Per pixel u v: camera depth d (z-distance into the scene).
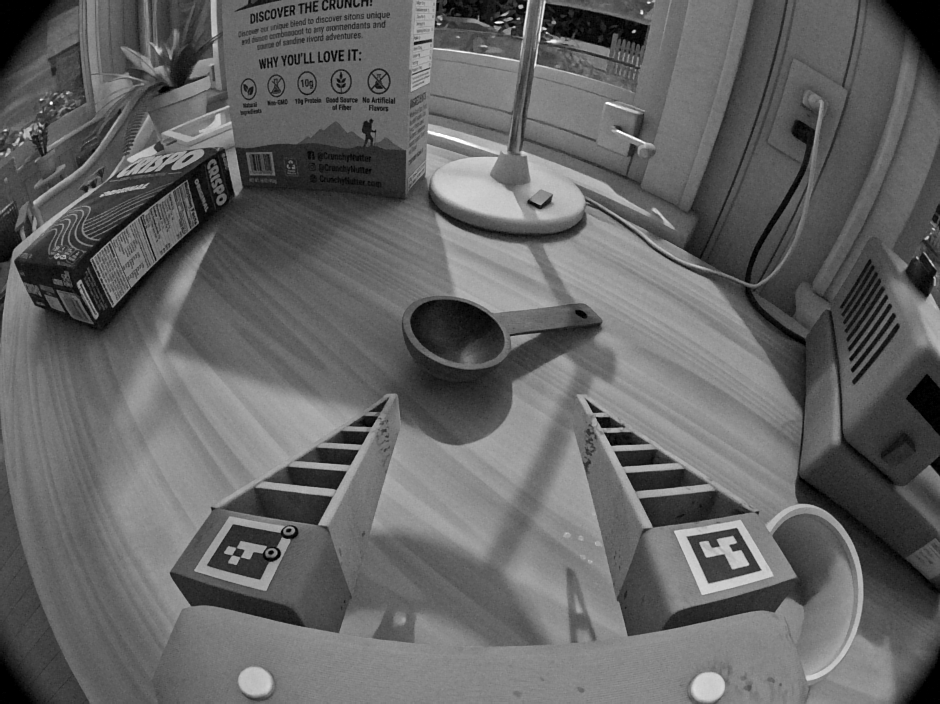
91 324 0.223
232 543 0.070
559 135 0.469
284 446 0.194
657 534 0.074
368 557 0.163
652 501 0.087
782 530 0.146
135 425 0.186
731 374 0.257
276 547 0.071
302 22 0.241
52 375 0.196
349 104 0.302
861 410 0.147
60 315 0.237
